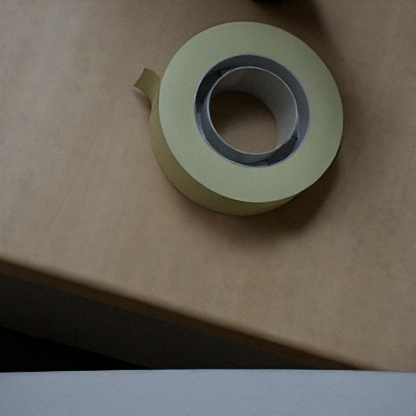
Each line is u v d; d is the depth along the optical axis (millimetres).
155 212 237
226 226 241
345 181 252
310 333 239
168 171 235
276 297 239
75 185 234
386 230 252
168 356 660
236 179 224
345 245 248
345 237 248
